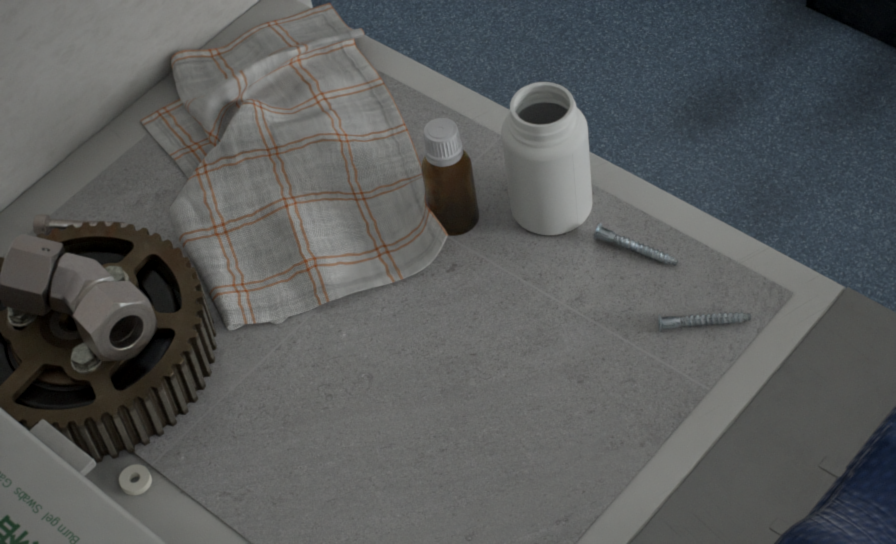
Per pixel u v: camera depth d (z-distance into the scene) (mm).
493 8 2323
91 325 818
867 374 837
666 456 819
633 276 894
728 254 898
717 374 846
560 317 881
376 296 905
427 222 916
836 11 2219
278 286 910
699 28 2251
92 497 734
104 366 845
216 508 827
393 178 958
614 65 2222
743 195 2047
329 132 970
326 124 974
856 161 2063
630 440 826
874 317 859
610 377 853
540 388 853
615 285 891
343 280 910
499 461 827
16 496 738
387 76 1016
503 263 910
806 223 2007
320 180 944
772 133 2110
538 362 864
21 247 845
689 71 2199
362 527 811
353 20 2339
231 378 879
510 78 2227
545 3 2318
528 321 882
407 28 2315
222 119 994
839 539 746
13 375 847
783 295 874
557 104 884
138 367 852
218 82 1023
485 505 811
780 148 2091
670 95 2174
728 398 837
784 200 2035
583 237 916
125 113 1024
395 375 869
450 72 2247
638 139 2128
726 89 2170
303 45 1005
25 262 841
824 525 756
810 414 825
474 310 891
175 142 998
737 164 2082
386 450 839
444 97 1001
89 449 840
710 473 810
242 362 885
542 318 882
